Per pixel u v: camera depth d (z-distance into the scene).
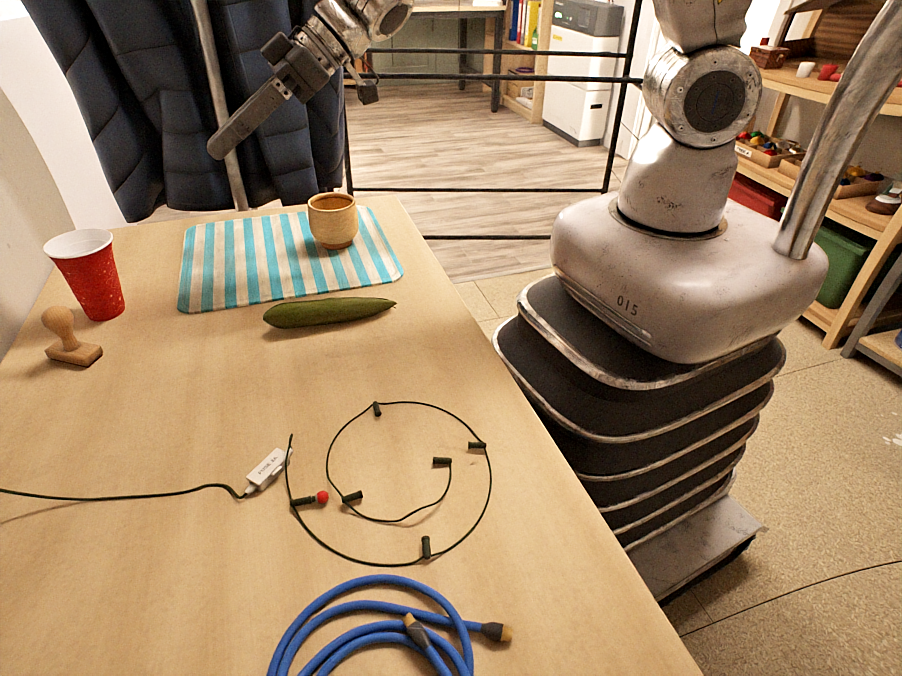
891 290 1.727
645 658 0.401
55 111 1.920
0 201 0.754
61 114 1.961
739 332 0.701
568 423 0.818
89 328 0.720
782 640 1.130
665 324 0.697
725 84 0.659
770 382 1.023
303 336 0.715
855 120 0.625
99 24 0.882
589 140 3.688
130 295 0.786
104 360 0.667
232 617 0.420
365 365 0.670
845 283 1.893
